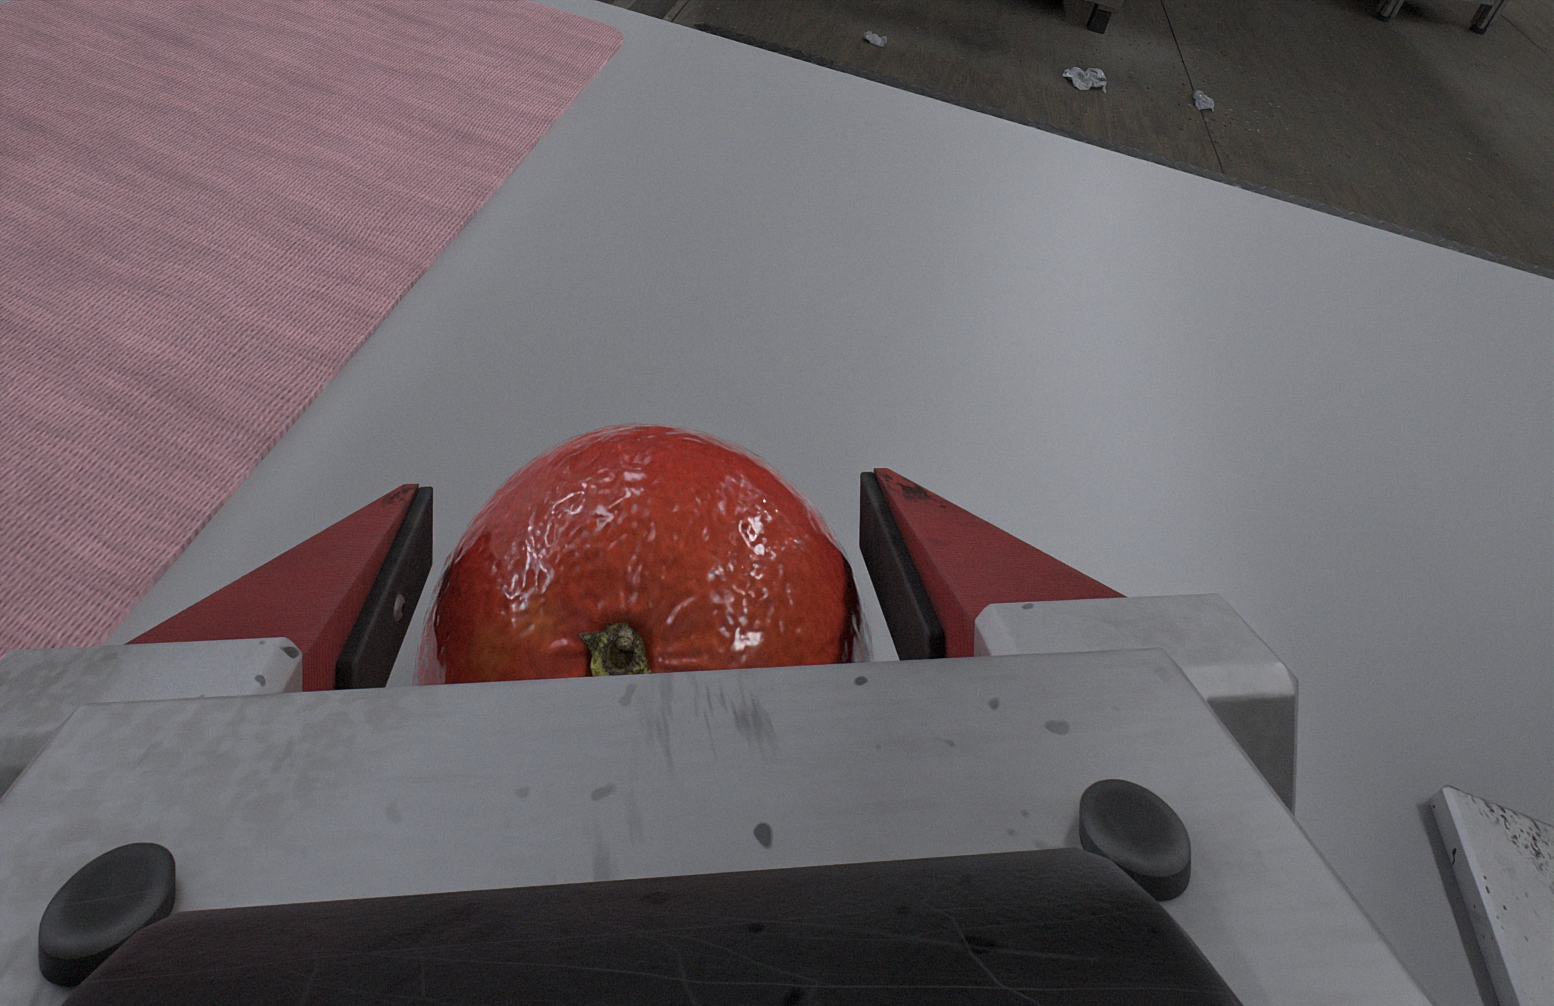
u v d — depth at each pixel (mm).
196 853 51
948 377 328
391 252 334
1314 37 2565
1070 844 52
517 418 285
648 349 317
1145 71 2195
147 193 341
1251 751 76
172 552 232
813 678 64
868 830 53
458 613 108
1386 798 230
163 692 73
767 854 51
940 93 1930
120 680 74
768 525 112
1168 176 472
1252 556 284
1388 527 302
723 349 323
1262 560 284
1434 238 1746
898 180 430
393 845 52
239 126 383
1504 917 204
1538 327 410
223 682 74
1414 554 294
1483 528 308
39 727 69
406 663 221
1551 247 1793
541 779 56
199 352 284
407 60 447
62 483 243
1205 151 1904
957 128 480
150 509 240
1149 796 53
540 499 115
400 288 320
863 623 114
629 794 55
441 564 243
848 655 107
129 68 406
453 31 479
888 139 460
